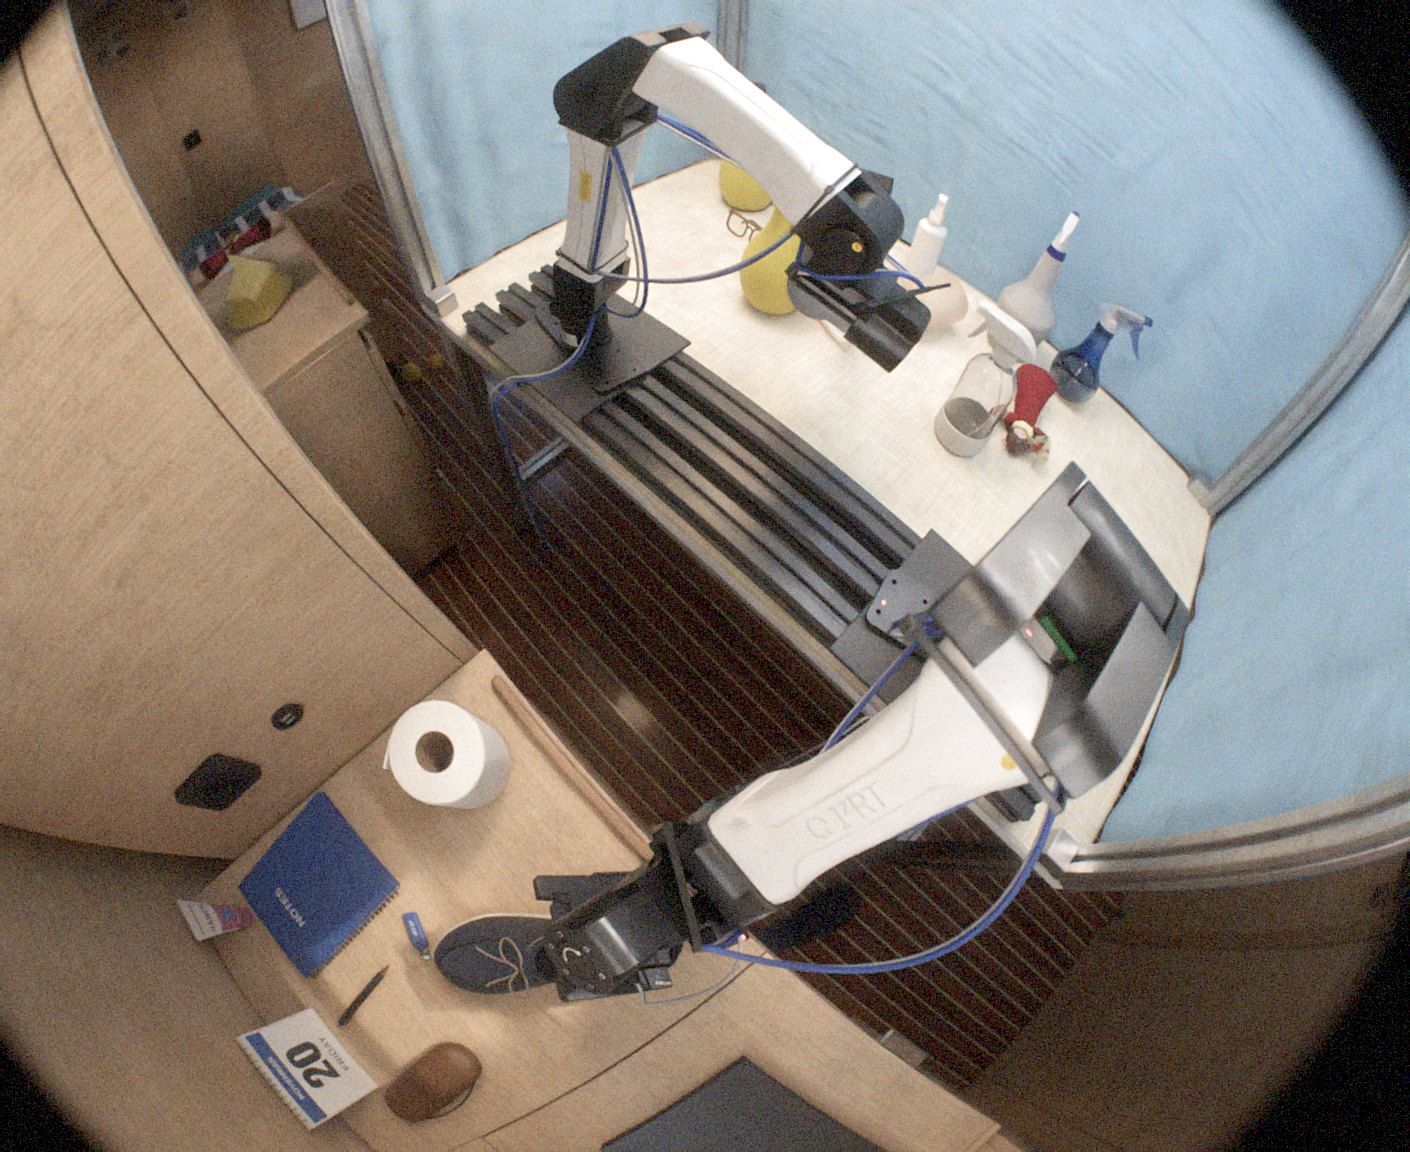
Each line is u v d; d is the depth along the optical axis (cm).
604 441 70.4
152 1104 14.4
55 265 10.2
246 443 26.2
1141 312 63.8
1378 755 12.2
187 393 20.6
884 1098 39.9
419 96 57.6
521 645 143.7
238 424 24.6
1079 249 66.9
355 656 47.3
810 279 43.7
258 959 45.4
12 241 7.3
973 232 81.1
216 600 30.3
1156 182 46.4
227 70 117.6
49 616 18.4
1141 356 69.3
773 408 74.8
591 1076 43.0
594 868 54.5
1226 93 24.4
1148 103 37.6
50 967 16.2
